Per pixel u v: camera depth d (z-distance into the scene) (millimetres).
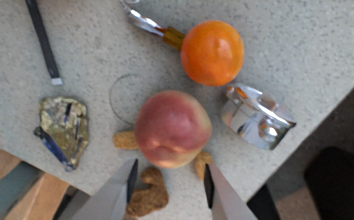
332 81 283
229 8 265
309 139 1238
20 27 296
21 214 492
